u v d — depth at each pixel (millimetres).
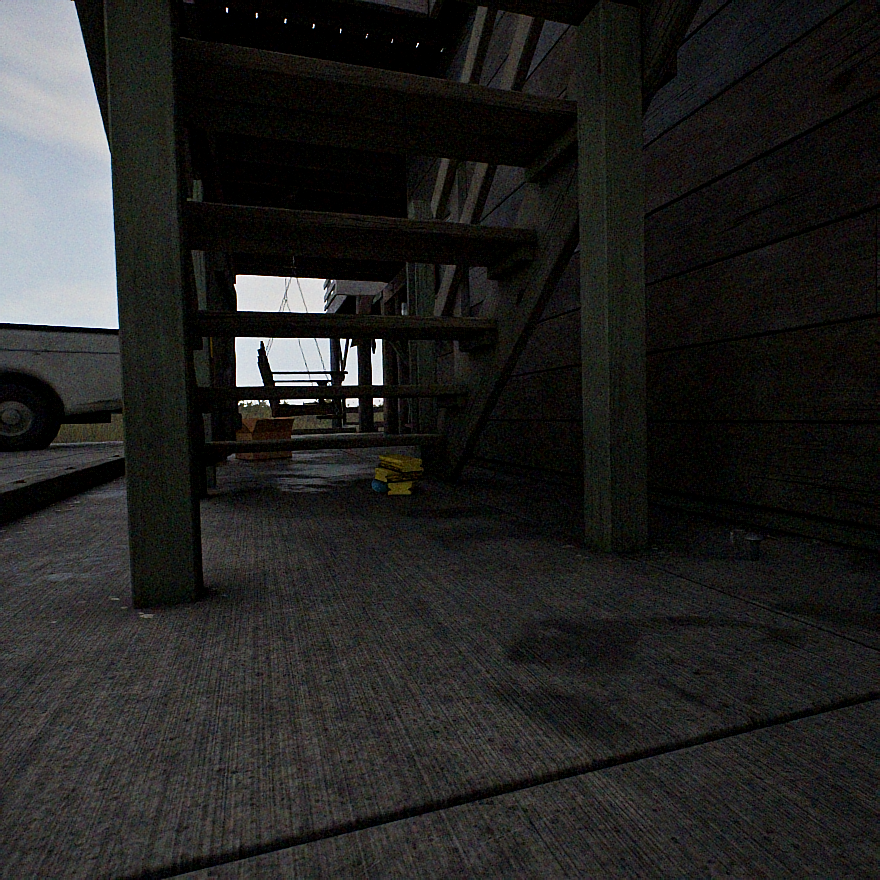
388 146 1319
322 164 4289
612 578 904
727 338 1281
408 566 1009
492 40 2419
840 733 461
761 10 1162
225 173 4457
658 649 633
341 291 8519
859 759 427
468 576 937
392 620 745
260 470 2973
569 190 1314
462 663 611
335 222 1315
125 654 658
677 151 1406
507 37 2281
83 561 1109
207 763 445
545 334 2078
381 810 388
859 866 328
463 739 468
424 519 1458
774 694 527
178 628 737
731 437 1280
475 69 1853
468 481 2247
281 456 3837
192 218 1231
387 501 1781
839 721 479
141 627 744
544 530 1283
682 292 1409
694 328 1375
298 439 2205
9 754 463
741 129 1222
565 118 1213
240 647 670
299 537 1279
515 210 2273
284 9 2637
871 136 967
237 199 4875
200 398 1726
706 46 1304
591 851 345
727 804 383
